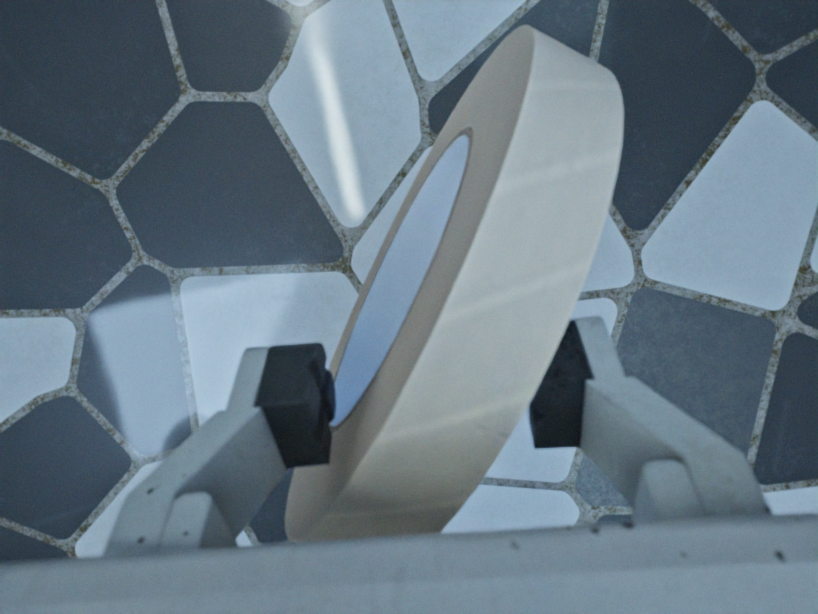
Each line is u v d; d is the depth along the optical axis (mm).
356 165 370
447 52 361
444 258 106
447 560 71
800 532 69
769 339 382
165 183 373
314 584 71
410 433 95
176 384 390
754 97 362
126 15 360
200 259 379
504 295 92
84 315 385
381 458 97
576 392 103
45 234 378
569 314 94
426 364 92
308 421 108
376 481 100
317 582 71
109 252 379
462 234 101
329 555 74
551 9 357
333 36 360
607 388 99
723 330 382
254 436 106
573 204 96
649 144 367
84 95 366
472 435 96
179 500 91
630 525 73
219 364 388
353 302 382
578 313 381
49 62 364
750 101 363
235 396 108
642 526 72
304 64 362
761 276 377
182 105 366
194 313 384
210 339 386
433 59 361
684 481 83
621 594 66
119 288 382
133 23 360
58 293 383
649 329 382
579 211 96
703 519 73
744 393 387
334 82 364
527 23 358
